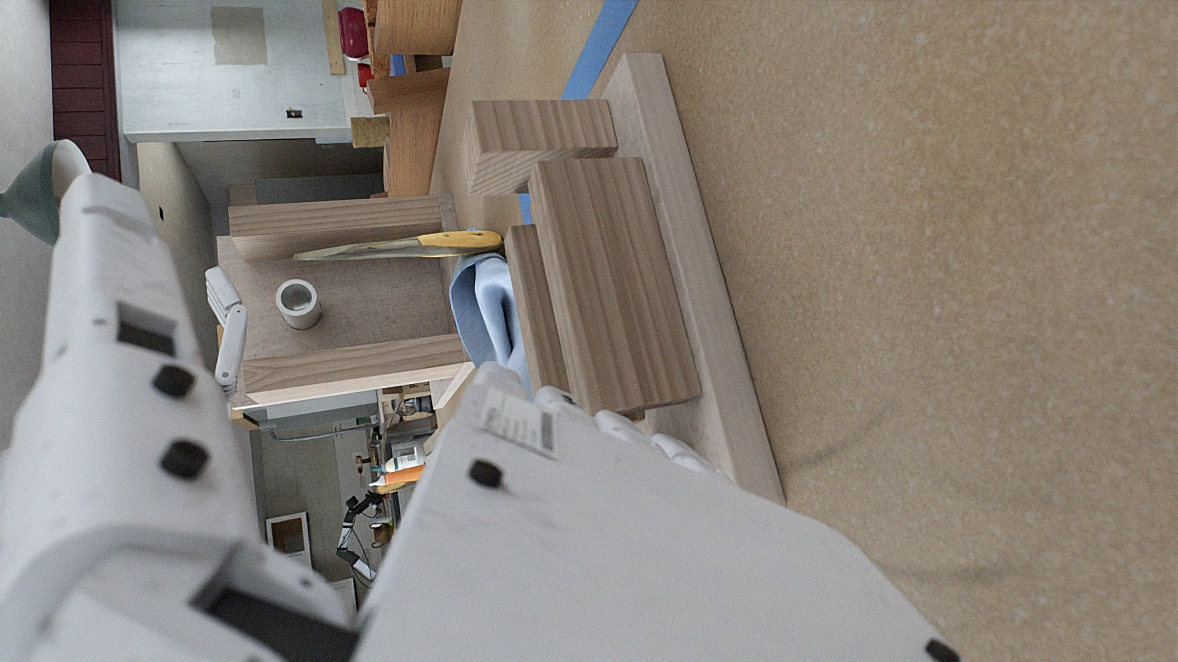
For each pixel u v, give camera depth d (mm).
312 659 56
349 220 797
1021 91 137
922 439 173
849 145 185
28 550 51
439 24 758
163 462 60
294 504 7179
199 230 6925
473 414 99
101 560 53
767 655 69
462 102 708
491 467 80
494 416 102
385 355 772
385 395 2111
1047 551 144
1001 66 141
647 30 291
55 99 3614
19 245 3047
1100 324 128
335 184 6625
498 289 579
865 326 188
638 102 269
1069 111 129
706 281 252
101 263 94
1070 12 126
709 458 247
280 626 58
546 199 251
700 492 112
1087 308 130
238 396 795
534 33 443
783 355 226
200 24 4113
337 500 7316
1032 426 144
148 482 58
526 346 305
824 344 206
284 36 4258
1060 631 143
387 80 888
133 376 70
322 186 6581
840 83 186
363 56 2771
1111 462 129
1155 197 117
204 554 57
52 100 3608
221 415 75
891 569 190
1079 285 131
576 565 69
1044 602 146
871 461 192
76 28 3737
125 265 98
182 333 89
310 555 7106
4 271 2884
